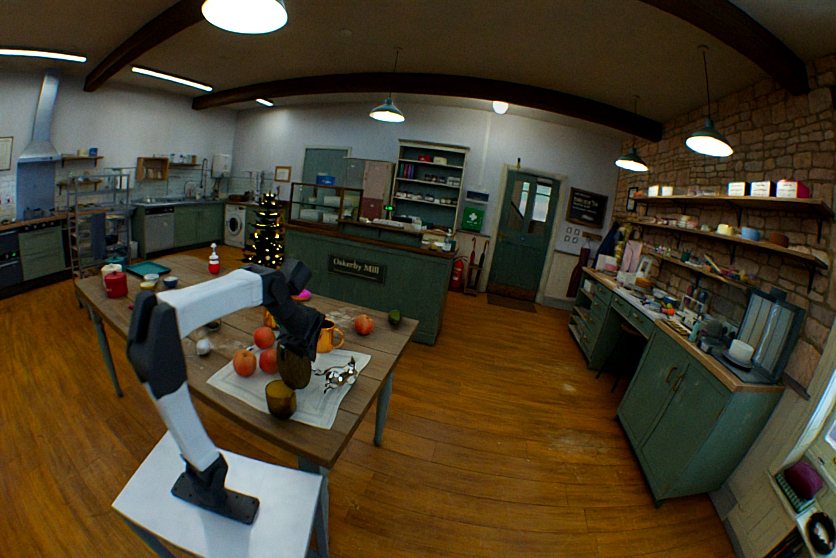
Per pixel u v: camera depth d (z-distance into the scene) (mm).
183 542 277
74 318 1650
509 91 2942
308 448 579
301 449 574
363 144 4822
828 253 412
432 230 4416
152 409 1240
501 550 876
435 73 3091
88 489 535
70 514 343
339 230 2827
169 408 306
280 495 477
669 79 1570
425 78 3152
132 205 3500
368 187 4405
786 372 638
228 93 3888
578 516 1012
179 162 4233
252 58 2749
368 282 2855
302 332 614
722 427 751
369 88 3363
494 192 4453
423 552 873
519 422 1816
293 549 358
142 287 1059
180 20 1326
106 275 950
